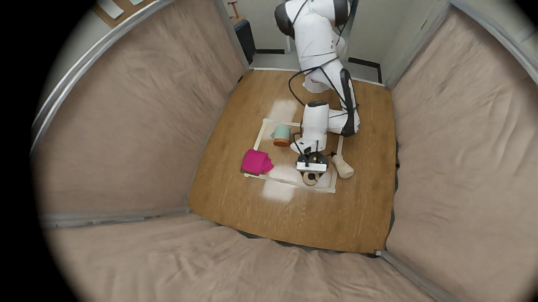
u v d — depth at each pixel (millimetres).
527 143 136
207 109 698
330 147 731
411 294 270
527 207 119
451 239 287
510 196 158
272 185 679
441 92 407
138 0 455
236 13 1185
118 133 278
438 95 424
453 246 269
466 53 271
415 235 438
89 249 123
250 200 659
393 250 518
